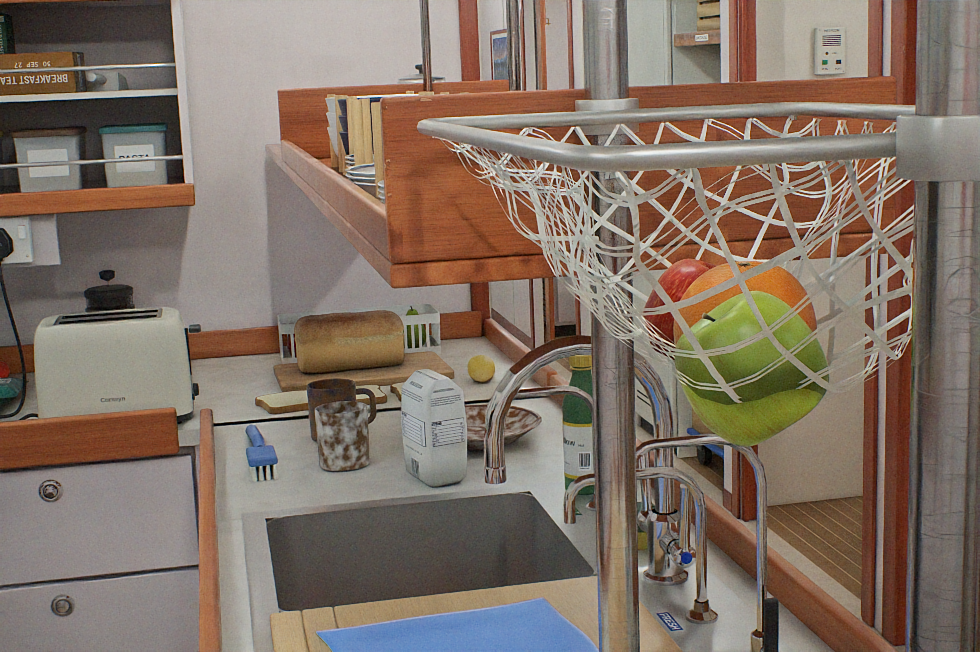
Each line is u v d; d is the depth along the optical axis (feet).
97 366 7.702
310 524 6.184
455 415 6.450
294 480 6.700
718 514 5.558
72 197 8.115
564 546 5.803
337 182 4.390
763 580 4.234
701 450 16.721
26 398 8.703
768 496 15.151
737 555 5.343
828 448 15.205
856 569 13.182
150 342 7.750
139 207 8.209
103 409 7.747
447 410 6.429
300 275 9.844
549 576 6.087
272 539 6.102
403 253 3.215
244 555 5.666
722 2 14.157
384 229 3.266
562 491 6.349
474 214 3.235
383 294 9.997
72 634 7.887
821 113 3.084
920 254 1.721
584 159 1.718
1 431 7.535
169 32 9.361
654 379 5.040
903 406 11.028
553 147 1.828
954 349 1.709
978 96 1.649
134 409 7.784
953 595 1.768
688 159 1.699
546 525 6.107
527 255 3.288
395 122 3.157
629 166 1.694
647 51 16.901
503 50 24.392
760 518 4.198
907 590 1.827
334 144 6.542
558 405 7.990
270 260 9.779
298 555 6.192
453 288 10.101
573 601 4.881
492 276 3.270
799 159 1.734
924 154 1.664
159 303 9.666
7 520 7.694
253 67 9.520
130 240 9.548
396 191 3.186
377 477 6.697
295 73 9.588
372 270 9.949
